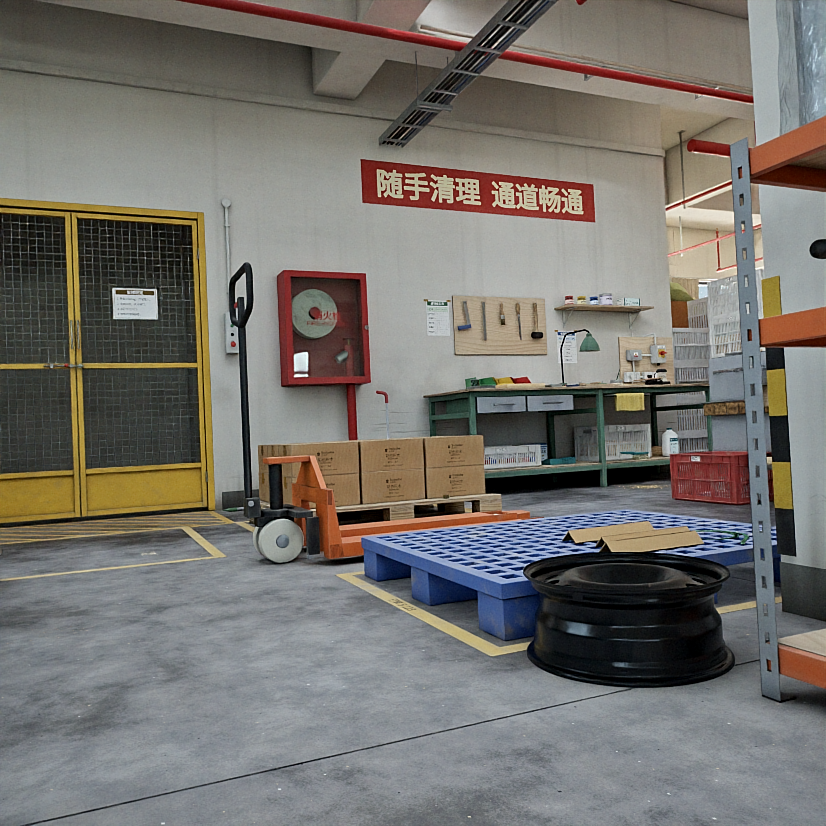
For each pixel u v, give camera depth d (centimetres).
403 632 191.5
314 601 231.9
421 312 620.7
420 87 629.4
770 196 194.2
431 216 628.3
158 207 540.7
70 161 518.7
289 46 585.3
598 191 698.9
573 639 152.2
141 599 246.7
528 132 665.9
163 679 162.5
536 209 670.1
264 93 575.6
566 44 561.8
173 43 550.0
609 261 700.4
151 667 171.5
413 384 615.0
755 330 135.5
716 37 623.3
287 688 153.0
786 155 128.9
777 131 191.7
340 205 596.4
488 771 112.0
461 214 639.8
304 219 584.0
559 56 558.7
